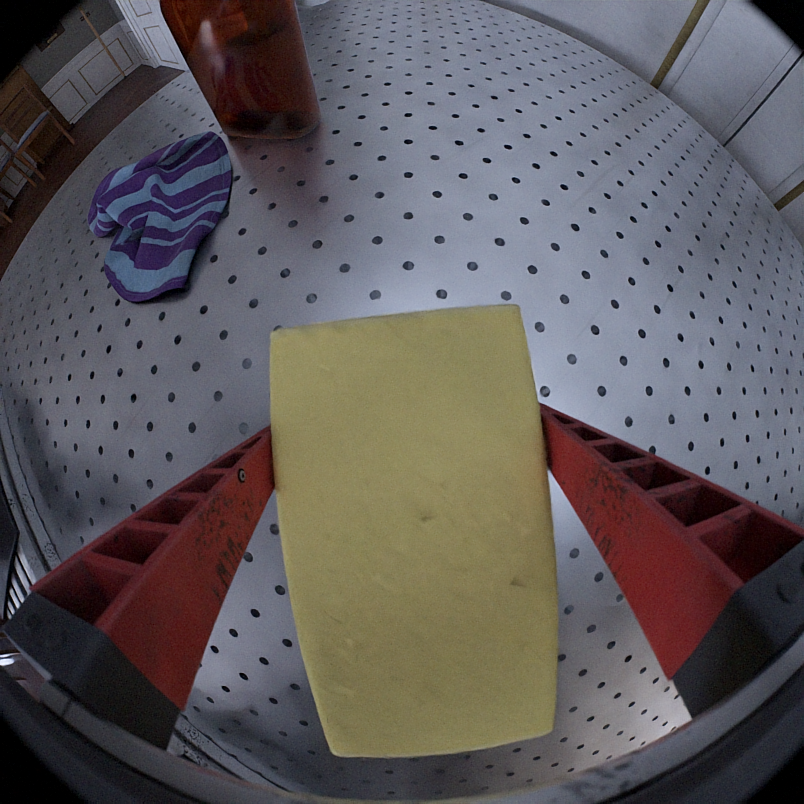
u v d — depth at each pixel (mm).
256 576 170
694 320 193
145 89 1200
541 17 297
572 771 145
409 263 197
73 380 184
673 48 196
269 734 152
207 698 156
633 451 73
